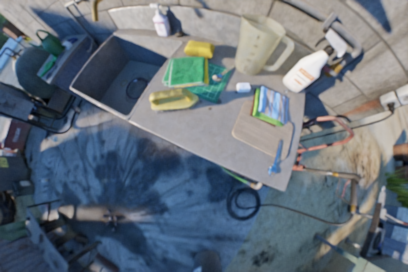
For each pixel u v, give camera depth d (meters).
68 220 0.993
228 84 0.401
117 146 1.221
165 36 0.465
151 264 0.939
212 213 1.085
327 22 0.157
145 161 1.189
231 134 0.365
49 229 0.685
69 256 0.757
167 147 1.219
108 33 0.599
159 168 1.176
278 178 0.336
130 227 1.036
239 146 0.357
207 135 0.364
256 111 0.359
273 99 0.377
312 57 0.244
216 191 1.131
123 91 0.679
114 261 0.915
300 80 0.330
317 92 0.441
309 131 0.760
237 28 0.351
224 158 0.350
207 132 0.366
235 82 0.403
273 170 0.339
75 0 0.257
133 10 0.370
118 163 1.182
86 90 0.533
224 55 0.432
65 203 1.046
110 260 0.913
